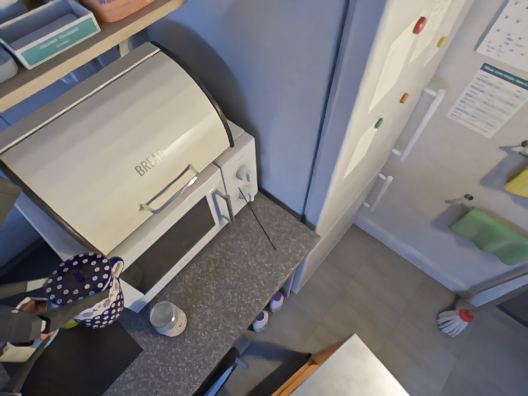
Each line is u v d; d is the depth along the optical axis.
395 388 0.730
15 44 0.480
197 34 0.667
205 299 0.824
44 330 0.335
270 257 0.878
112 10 0.503
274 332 1.625
